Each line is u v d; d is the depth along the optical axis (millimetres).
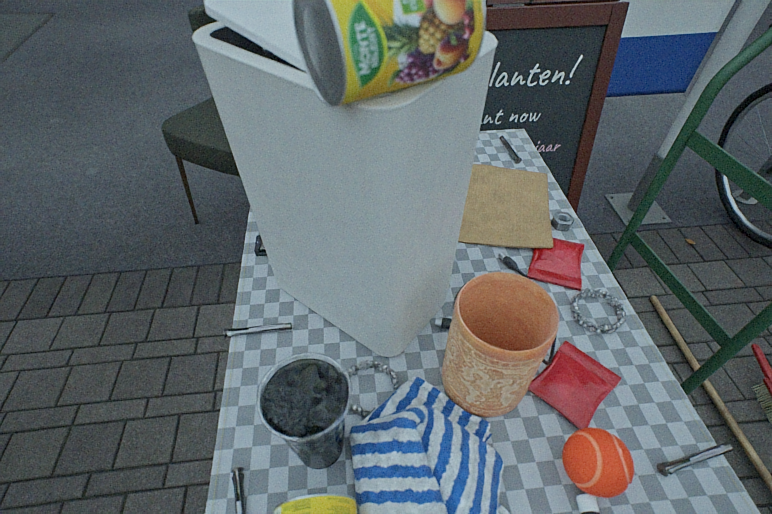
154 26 3616
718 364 897
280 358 562
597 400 512
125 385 1463
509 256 667
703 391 1448
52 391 1451
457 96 354
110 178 2230
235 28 353
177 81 2954
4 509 1223
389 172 337
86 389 1454
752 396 1436
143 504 1222
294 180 414
